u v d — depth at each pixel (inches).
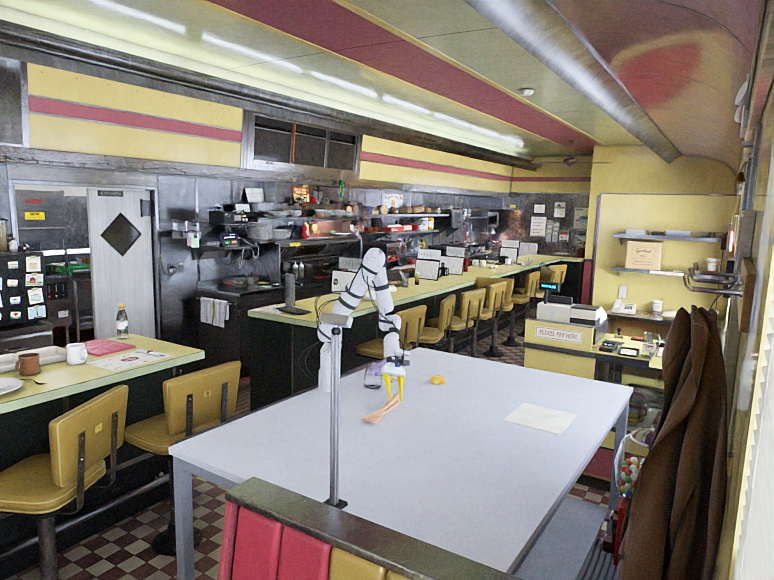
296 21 133.54
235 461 74.45
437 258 257.23
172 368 129.14
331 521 51.67
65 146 158.40
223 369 107.25
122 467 120.70
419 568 45.32
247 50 159.48
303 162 244.68
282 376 167.51
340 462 74.98
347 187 292.44
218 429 84.67
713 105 158.68
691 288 40.33
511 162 406.83
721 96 138.72
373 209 317.51
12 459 101.40
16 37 122.16
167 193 208.77
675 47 112.55
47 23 134.21
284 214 237.79
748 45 79.80
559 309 146.23
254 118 214.34
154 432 106.86
